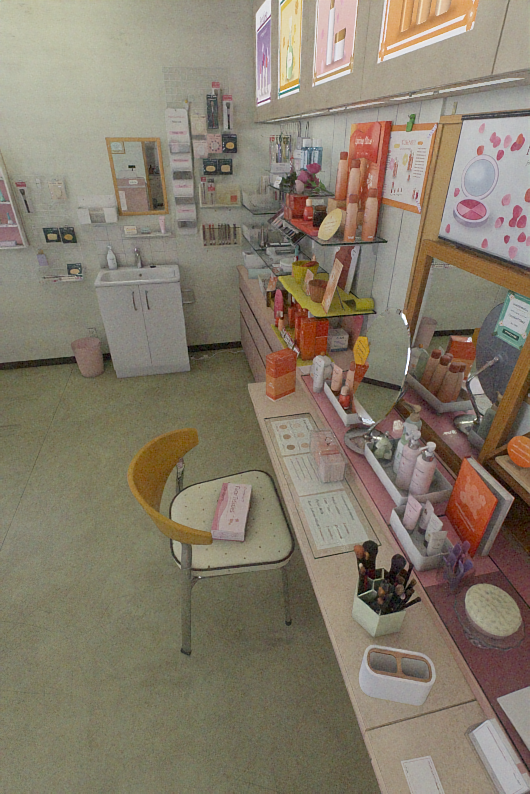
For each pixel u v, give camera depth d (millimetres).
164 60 2562
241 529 1385
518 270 1000
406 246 1472
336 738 1297
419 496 1084
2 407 2904
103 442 2567
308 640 1551
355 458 1318
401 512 1079
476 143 1072
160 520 1165
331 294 1700
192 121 2716
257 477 1674
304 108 1812
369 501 1169
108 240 3032
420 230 1369
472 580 953
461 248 1192
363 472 1262
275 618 1623
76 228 2951
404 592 840
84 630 1584
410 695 745
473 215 1113
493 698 752
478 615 774
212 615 1633
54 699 1388
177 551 1380
